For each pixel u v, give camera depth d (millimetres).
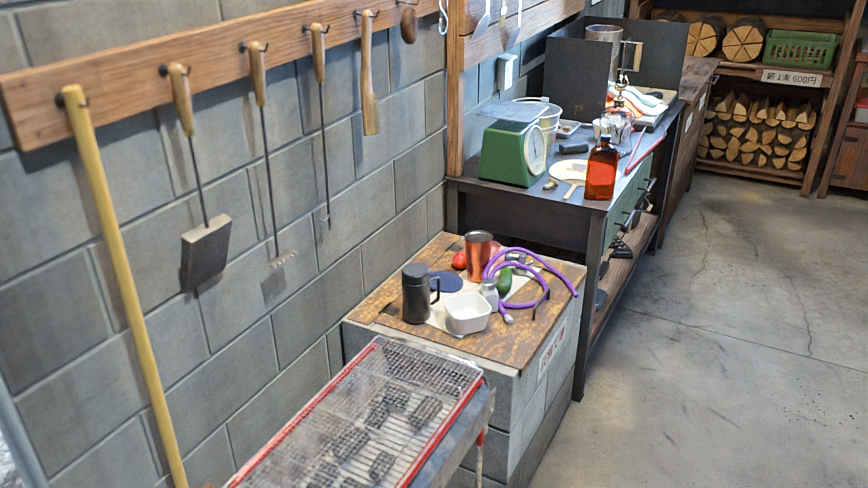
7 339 1052
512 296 1991
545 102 2468
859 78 3582
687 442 2275
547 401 2089
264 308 1608
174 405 1414
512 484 1932
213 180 1370
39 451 1150
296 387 1811
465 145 2424
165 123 1225
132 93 1122
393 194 2037
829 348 2711
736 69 3879
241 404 1615
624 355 2692
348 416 1427
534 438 2048
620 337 2797
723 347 2727
